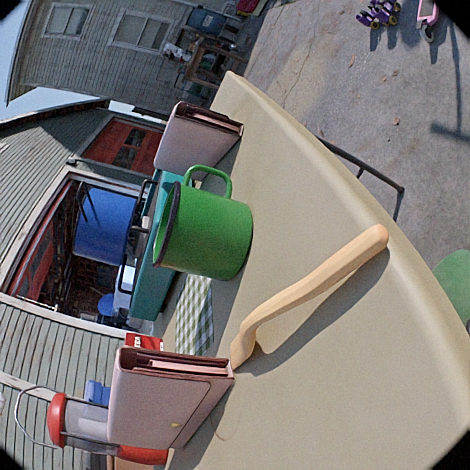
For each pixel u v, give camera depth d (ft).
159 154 1.517
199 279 1.299
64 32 16.400
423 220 2.526
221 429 0.706
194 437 0.870
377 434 0.276
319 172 0.618
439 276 1.568
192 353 1.131
